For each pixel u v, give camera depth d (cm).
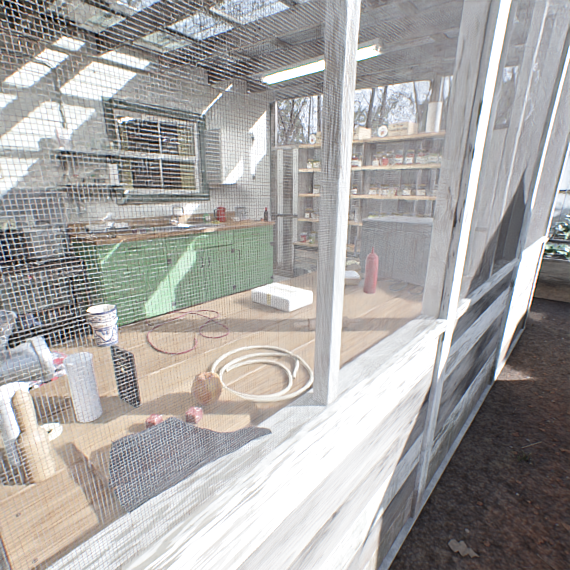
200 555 48.7
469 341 158.8
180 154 413.5
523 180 180.0
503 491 157.4
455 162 103.1
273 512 61.1
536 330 335.3
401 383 98.5
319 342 67.2
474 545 133.7
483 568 125.8
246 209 487.1
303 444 60.7
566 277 409.3
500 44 95.9
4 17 264.3
